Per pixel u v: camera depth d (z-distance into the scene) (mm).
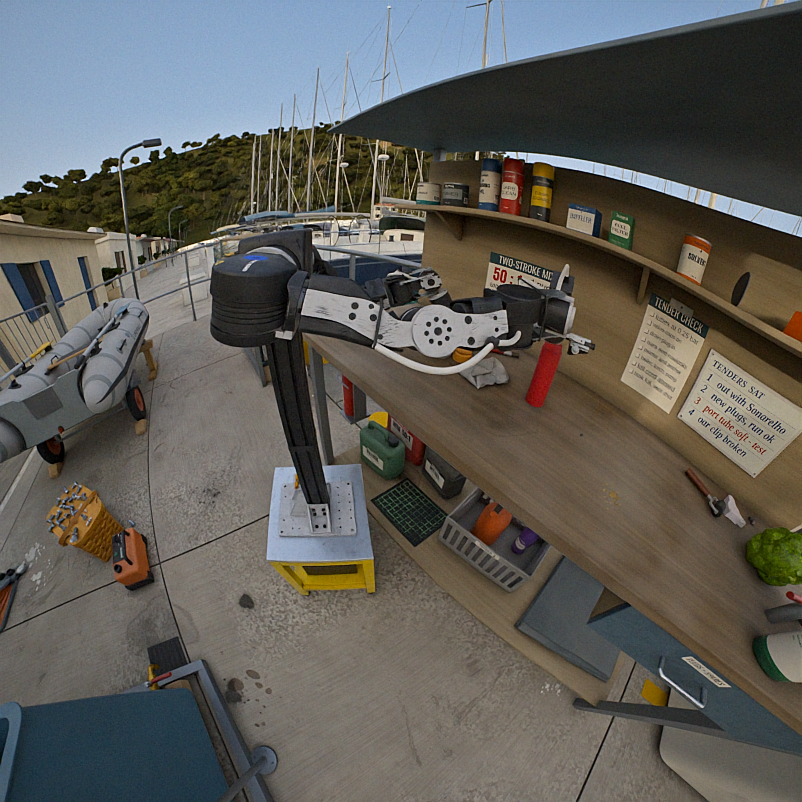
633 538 343
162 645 505
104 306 1757
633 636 254
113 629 449
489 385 731
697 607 185
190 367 2299
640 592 251
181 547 945
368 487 1266
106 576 618
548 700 495
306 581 868
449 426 590
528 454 532
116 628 459
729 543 255
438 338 306
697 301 375
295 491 783
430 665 708
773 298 196
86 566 594
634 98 147
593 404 698
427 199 831
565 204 579
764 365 250
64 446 1125
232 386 2085
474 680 635
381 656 738
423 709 535
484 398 681
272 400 1978
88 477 1020
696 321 396
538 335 379
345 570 891
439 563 974
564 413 653
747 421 308
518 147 586
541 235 698
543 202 554
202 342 2763
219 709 378
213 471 1385
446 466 1148
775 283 183
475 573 934
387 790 263
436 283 679
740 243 220
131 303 1830
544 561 951
